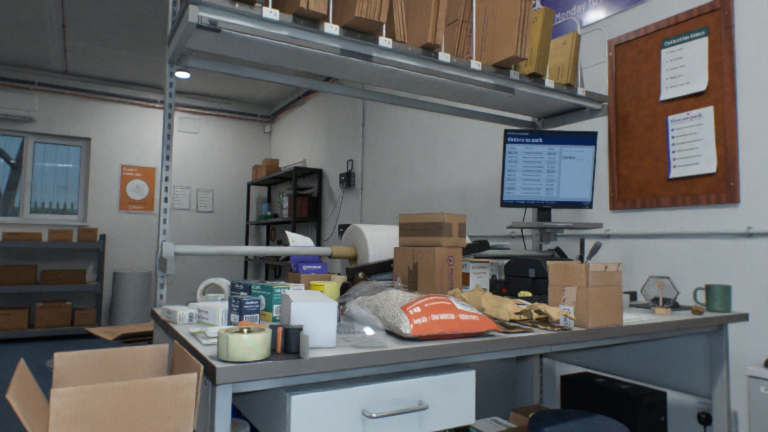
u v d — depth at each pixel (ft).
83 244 19.029
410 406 3.622
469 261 5.764
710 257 7.298
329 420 3.306
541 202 8.090
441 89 7.199
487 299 4.545
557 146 8.000
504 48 6.307
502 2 6.504
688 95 7.638
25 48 17.862
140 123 21.883
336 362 3.295
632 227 8.348
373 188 15.795
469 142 11.976
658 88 8.044
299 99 21.642
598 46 9.074
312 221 19.303
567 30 9.630
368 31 5.536
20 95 19.234
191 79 20.948
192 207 22.781
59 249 20.165
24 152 20.064
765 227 6.732
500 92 6.629
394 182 14.754
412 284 5.527
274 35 5.082
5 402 11.495
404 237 5.726
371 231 6.333
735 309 6.989
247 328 3.161
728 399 6.023
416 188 13.773
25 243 18.132
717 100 7.284
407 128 14.303
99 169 21.012
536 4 10.333
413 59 5.951
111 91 21.384
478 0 6.957
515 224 7.733
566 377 7.029
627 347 7.196
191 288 22.583
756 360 6.745
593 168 8.060
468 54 6.930
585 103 7.473
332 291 5.610
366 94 7.079
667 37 7.959
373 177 15.829
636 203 8.239
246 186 24.057
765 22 6.849
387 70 6.457
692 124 7.559
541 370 8.485
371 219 15.807
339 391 3.352
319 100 19.785
